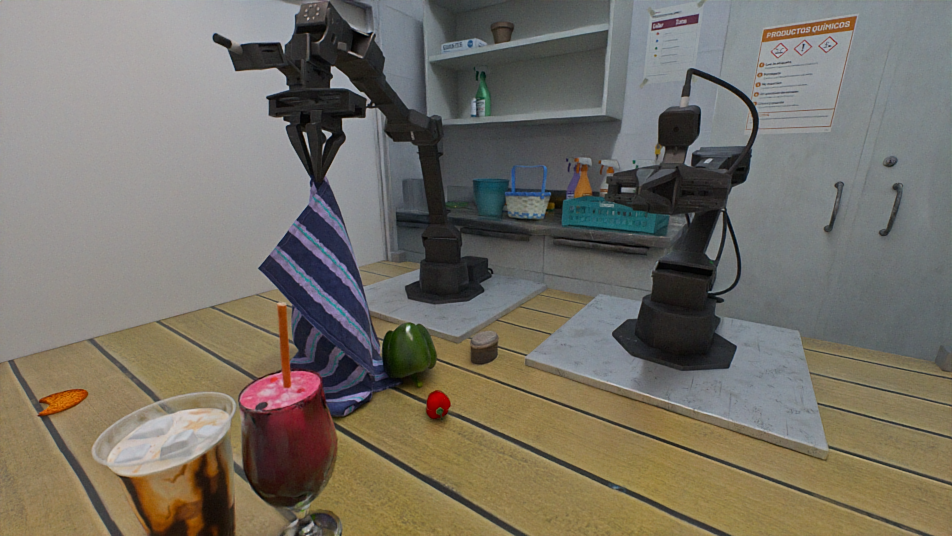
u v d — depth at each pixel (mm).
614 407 581
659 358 674
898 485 441
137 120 816
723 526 392
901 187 1046
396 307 935
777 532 385
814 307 1232
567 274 1605
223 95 937
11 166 687
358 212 1318
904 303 1116
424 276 998
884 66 1028
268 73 1013
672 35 1681
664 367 662
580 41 1730
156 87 833
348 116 531
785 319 1282
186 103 880
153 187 855
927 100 1001
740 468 465
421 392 619
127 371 683
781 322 1290
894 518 400
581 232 1497
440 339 803
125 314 850
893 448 497
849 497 425
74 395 599
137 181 832
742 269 1315
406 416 561
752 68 1177
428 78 2103
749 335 783
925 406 582
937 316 1085
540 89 2042
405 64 2129
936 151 1014
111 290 825
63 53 717
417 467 468
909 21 986
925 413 566
